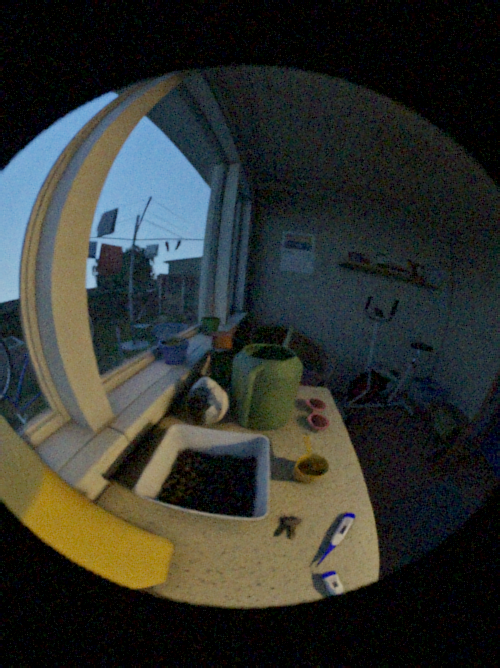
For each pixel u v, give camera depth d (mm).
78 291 173
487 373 651
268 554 98
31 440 110
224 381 581
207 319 828
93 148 69
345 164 732
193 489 214
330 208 1318
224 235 878
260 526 159
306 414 475
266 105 259
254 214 1456
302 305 1656
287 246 1512
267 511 138
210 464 257
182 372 451
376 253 1377
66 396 183
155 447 316
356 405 1491
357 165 692
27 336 142
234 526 158
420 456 745
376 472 755
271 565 72
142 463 264
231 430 405
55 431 165
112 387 335
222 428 410
